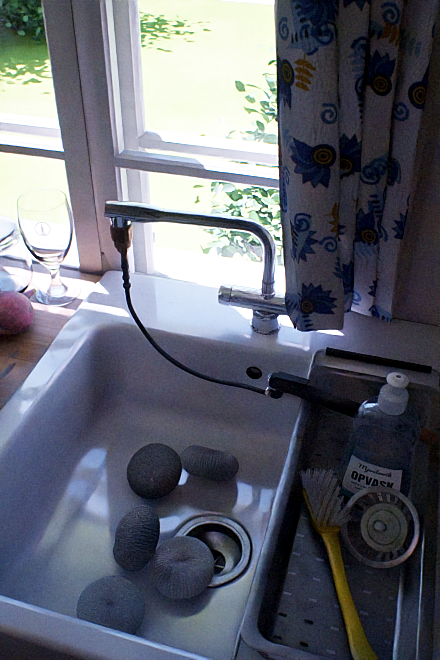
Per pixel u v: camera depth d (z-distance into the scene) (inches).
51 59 37.96
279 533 29.03
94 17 35.76
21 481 35.05
